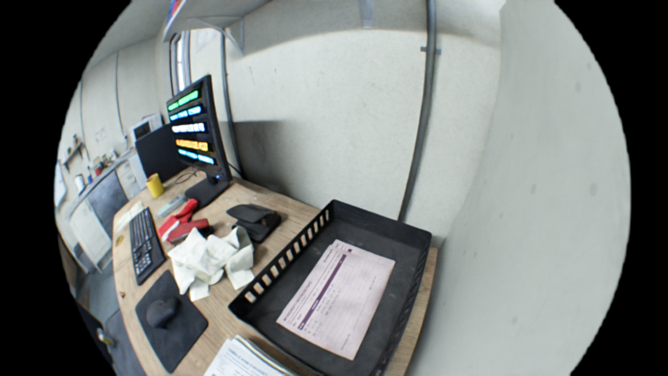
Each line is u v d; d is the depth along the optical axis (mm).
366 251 396
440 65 281
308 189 687
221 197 561
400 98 369
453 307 231
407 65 316
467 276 234
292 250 351
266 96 535
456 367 116
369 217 426
